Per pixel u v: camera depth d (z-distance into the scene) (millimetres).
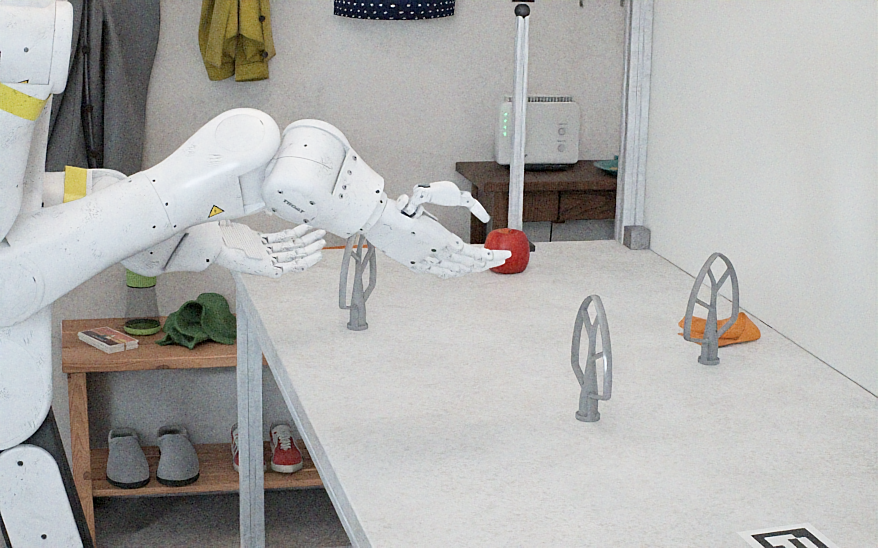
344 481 1627
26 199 1661
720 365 2048
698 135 2464
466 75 3438
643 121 2671
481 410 1857
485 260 1718
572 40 3472
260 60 3241
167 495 3529
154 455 3395
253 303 2301
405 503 1573
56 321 3373
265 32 3175
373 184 1652
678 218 2564
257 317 2258
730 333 2156
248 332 2604
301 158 1613
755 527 1521
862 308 1957
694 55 2461
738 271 2338
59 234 1547
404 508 1560
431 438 1760
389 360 2041
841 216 2004
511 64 3455
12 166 1472
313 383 1941
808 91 2078
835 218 2021
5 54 1406
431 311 2276
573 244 2717
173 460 3235
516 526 1521
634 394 1925
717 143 2393
